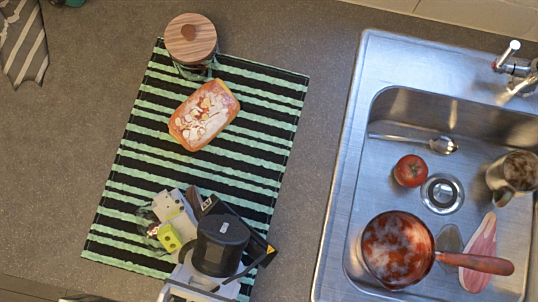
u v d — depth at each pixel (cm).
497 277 101.1
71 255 84.5
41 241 84.9
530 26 91.6
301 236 86.0
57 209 86.2
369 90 92.2
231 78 92.0
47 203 86.4
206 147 88.9
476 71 93.5
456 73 93.4
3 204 86.2
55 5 89.5
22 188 86.9
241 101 91.0
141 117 89.9
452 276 101.0
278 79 92.2
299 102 91.2
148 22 94.7
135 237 85.0
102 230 85.2
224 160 88.4
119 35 94.0
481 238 102.4
